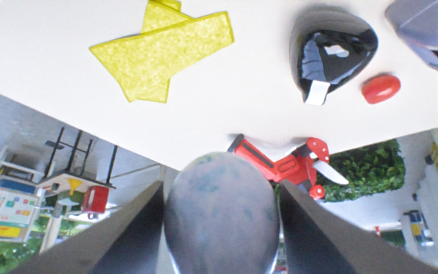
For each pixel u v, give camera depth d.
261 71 0.382
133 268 0.057
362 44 0.224
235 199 0.070
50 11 0.279
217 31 0.310
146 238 0.067
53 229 5.967
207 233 0.065
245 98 0.451
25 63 0.367
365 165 1.081
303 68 0.270
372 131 0.545
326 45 0.230
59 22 0.295
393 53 0.323
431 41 0.208
